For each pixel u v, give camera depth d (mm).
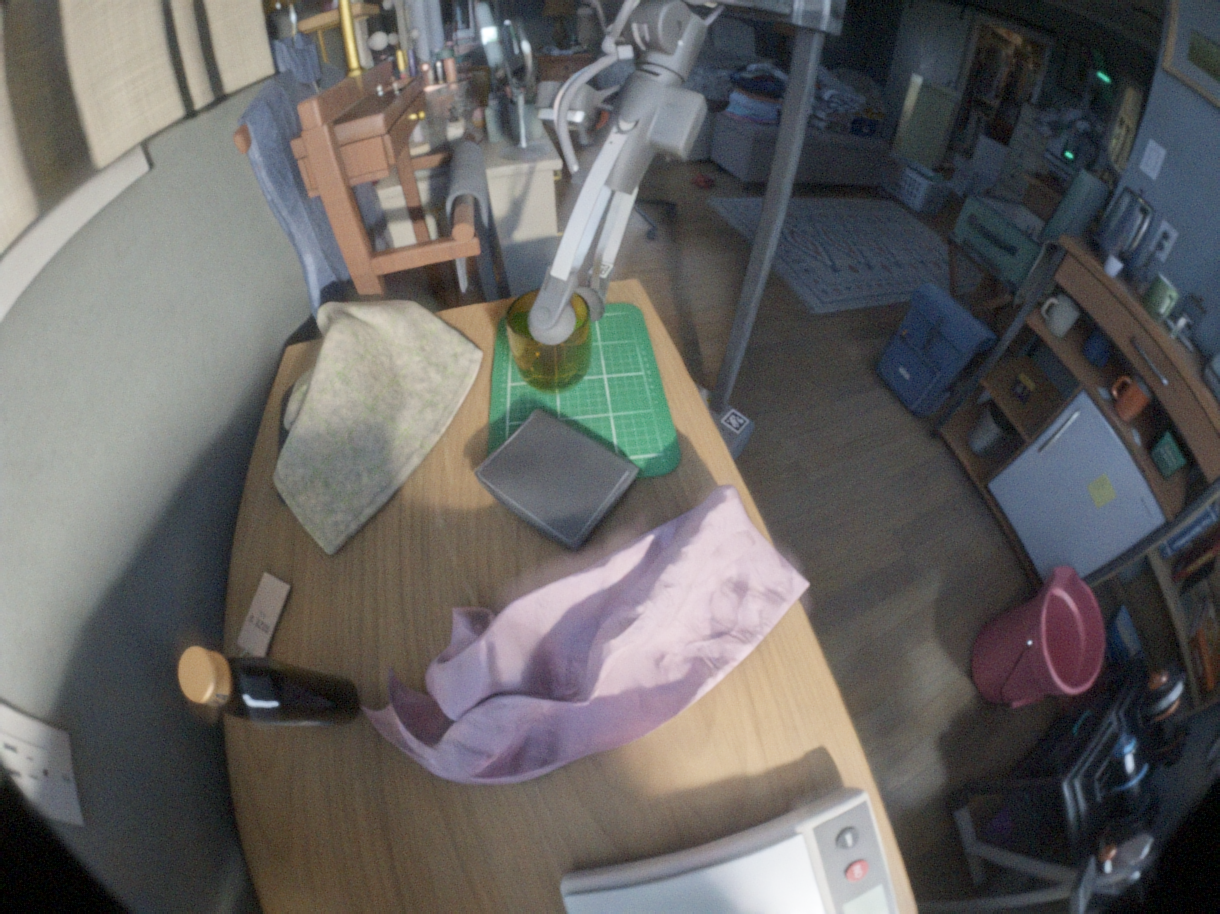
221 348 350
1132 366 677
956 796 466
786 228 2246
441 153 719
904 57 3567
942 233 2500
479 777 176
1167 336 398
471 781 176
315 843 128
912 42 3342
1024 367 1044
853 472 1188
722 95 2536
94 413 158
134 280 211
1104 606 652
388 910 103
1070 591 607
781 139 608
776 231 732
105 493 157
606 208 2327
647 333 482
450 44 1359
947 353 1149
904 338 1291
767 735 217
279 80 329
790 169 634
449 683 191
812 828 145
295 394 362
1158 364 420
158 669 147
